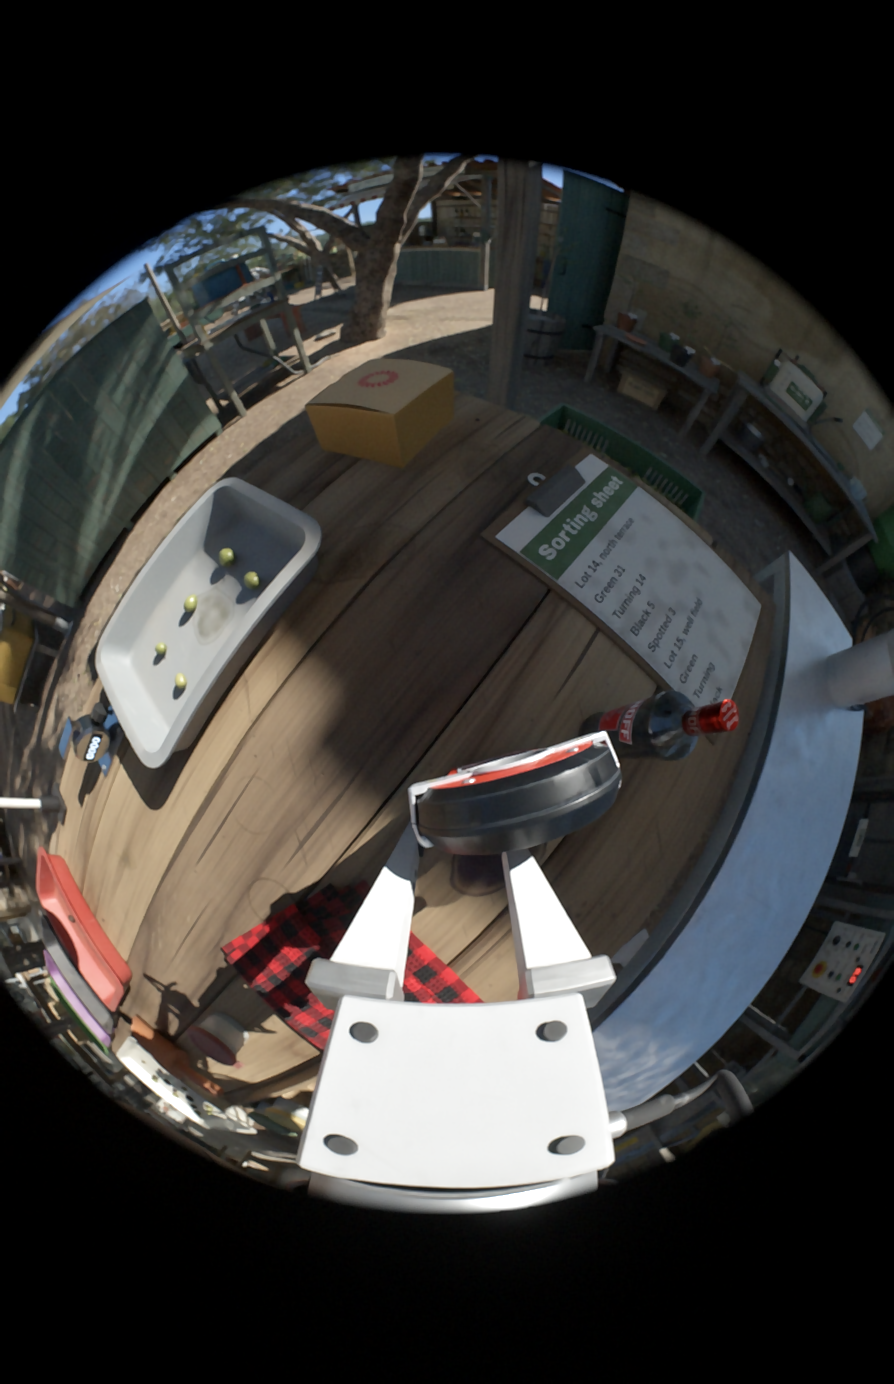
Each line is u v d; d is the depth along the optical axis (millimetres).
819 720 248
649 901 224
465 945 227
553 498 300
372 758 263
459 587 291
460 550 299
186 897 234
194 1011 191
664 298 683
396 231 617
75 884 218
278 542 306
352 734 267
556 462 324
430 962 218
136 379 690
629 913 223
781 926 188
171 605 299
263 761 264
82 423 576
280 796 257
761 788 240
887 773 476
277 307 977
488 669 278
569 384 1572
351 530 309
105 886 229
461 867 241
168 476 1470
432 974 213
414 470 325
